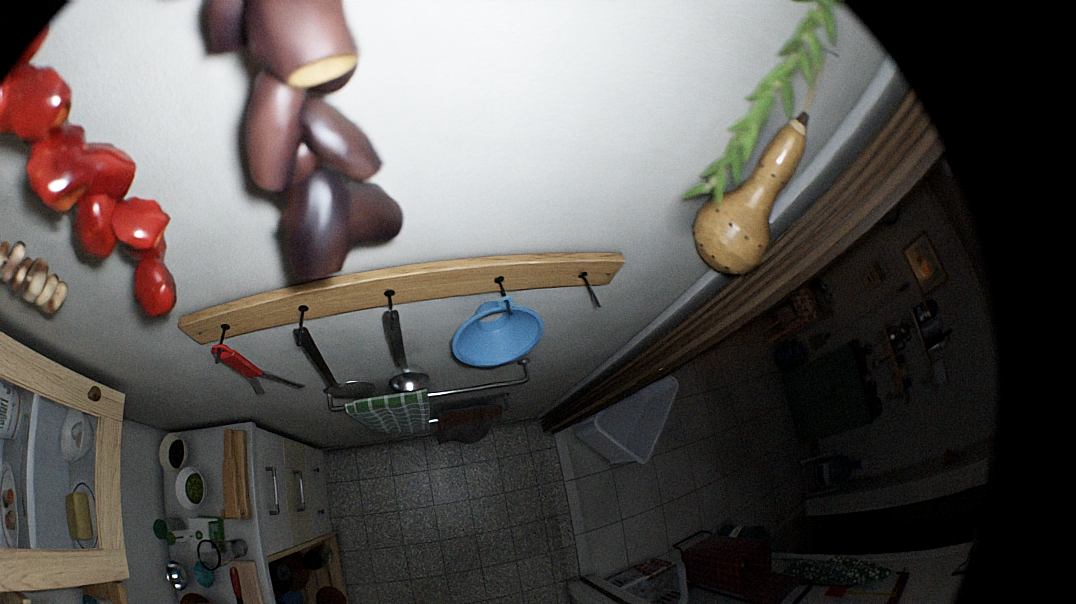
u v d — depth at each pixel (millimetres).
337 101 179
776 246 344
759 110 97
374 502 1656
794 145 145
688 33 106
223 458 868
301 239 170
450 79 179
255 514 823
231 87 132
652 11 97
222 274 330
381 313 516
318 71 85
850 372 1230
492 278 442
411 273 403
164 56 74
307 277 190
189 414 783
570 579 1555
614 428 1842
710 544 1394
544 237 396
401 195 296
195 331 393
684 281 544
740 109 165
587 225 377
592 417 1619
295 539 1069
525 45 150
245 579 738
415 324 574
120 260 229
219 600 714
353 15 111
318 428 1216
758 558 1112
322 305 426
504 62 166
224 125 161
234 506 773
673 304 640
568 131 236
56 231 133
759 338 2174
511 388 1125
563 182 303
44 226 114
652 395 1852
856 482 1219
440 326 599
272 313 412
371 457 1733
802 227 281
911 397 669
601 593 1267
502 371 923
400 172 267
